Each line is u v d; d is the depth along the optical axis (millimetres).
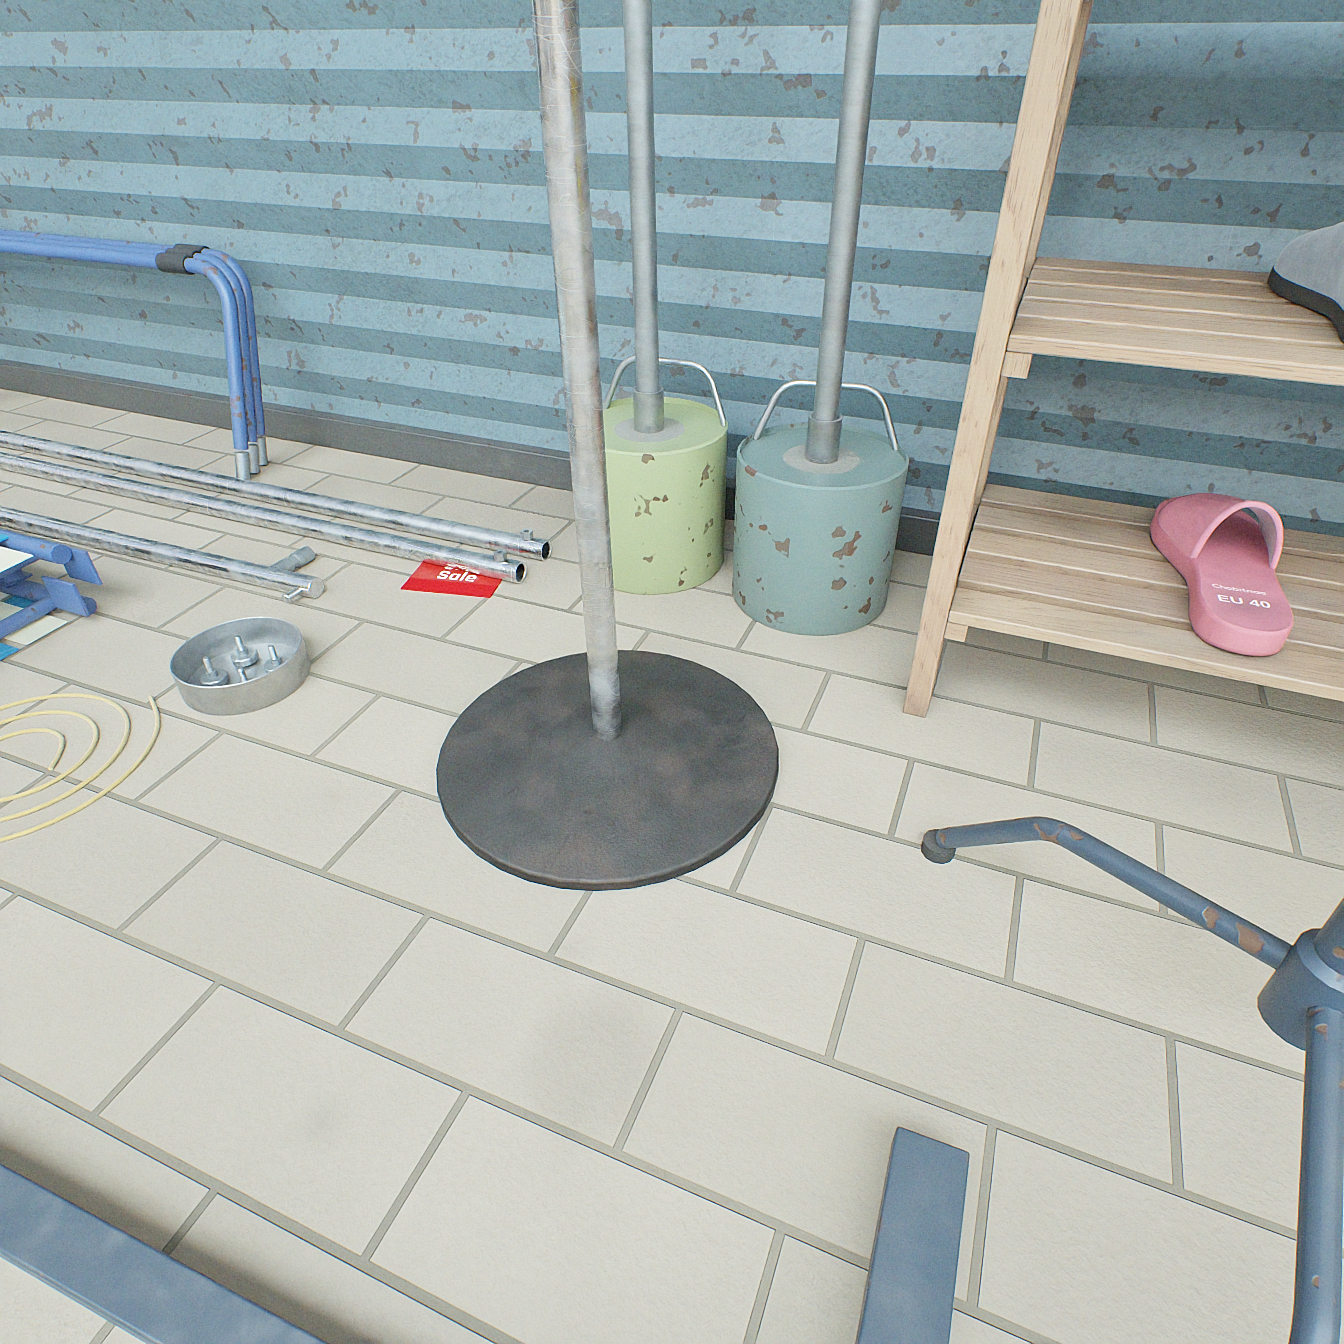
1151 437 904
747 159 899
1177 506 797
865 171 865
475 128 995
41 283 1402
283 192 1138
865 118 699
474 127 995
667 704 785
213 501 1130
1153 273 743
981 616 727
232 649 894
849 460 879
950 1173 456
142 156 1196
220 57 1064
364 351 1242
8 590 974
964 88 799
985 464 899
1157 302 664
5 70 1195
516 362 1150
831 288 778
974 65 786
